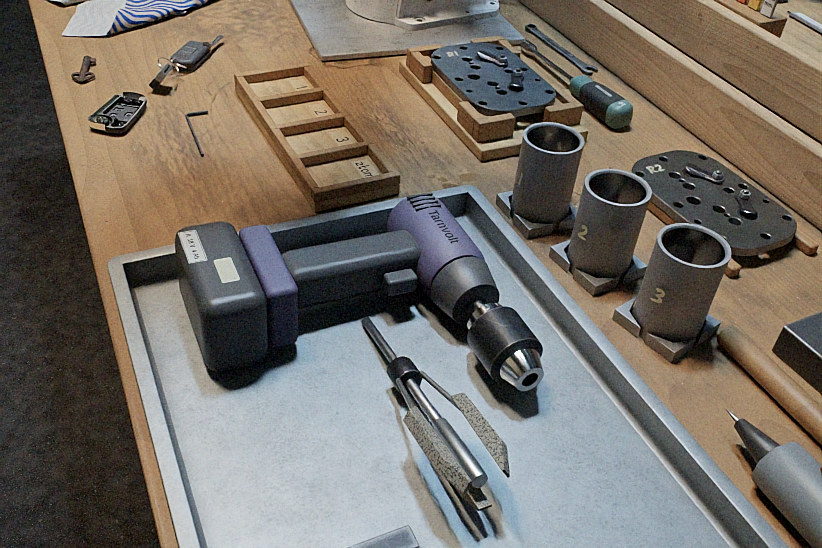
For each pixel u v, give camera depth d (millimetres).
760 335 705
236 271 606
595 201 693
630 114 952
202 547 511
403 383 602
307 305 659
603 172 724
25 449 1587
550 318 696
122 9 1073
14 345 1792
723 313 724
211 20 1121
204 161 854
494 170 876
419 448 583
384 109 965
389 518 537
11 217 2134
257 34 1098
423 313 692
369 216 758
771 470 556
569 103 925
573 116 927
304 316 679
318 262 650
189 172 836
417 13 1134
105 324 1859
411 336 669
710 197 827
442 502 549
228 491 545
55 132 2462
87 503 1505
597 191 736
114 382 1729
